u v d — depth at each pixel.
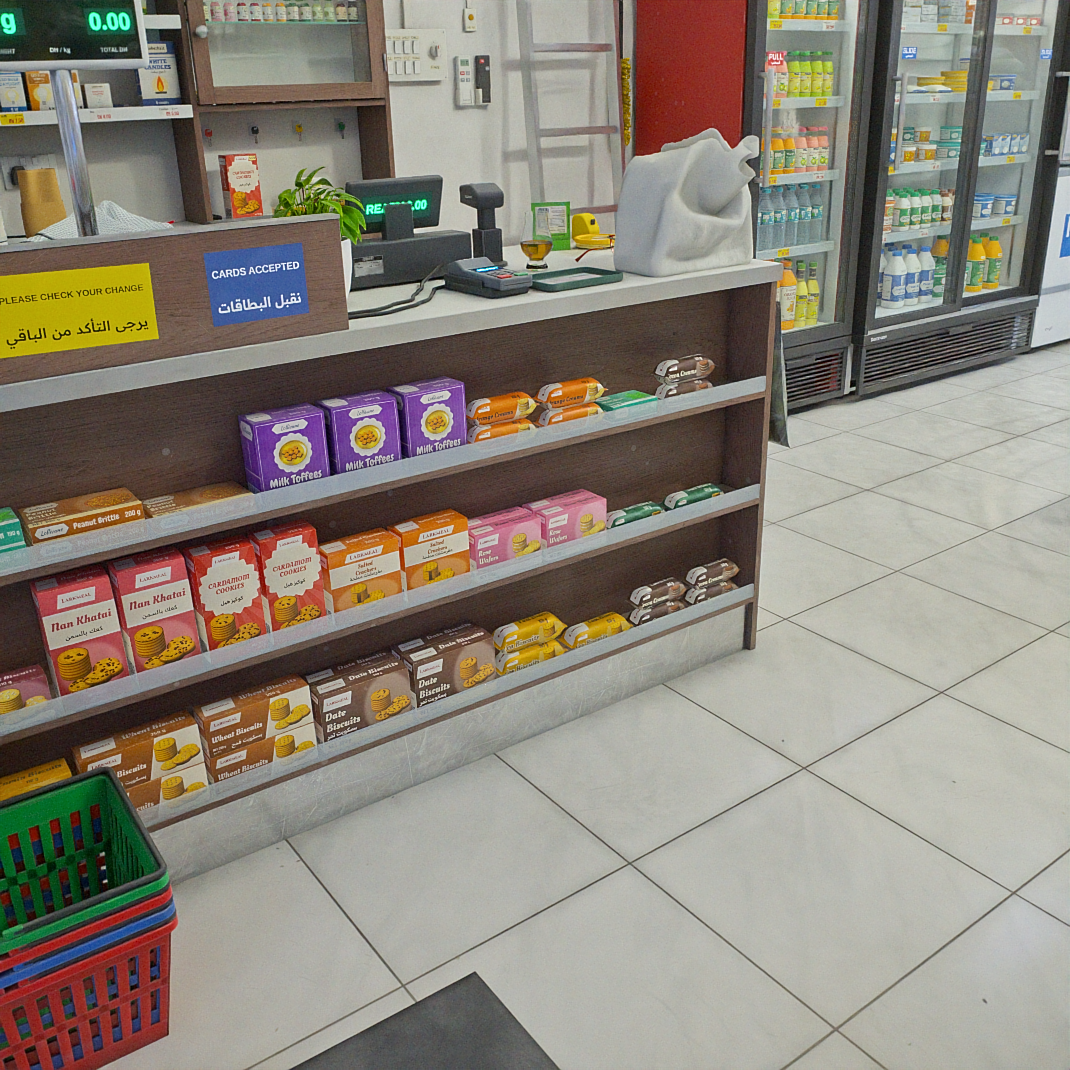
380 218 1.996
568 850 1.871
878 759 2.095
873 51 3.830
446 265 2.074
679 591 2.324
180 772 1.750
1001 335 5.038
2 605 1.604
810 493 3.456
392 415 1.776
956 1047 1.462
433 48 3.494
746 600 2.444
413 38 3.462
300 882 1.811
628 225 2.086
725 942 1.658
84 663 1.599
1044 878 1.767
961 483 3.505
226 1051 1.490
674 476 2.351
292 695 1.833
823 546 3.061
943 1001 1.537
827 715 2.246
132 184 3.127
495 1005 1.548
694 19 3.697
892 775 2.045
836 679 2.380
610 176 4.123
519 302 1.839
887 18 3.794
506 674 2.108
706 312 2.255
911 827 1.901
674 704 2.303
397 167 3.607
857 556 2.990
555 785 2.047
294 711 1.846
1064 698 2.279
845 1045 1.472
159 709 1.808
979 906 1.712
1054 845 1.843
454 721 2.064
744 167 2.032
